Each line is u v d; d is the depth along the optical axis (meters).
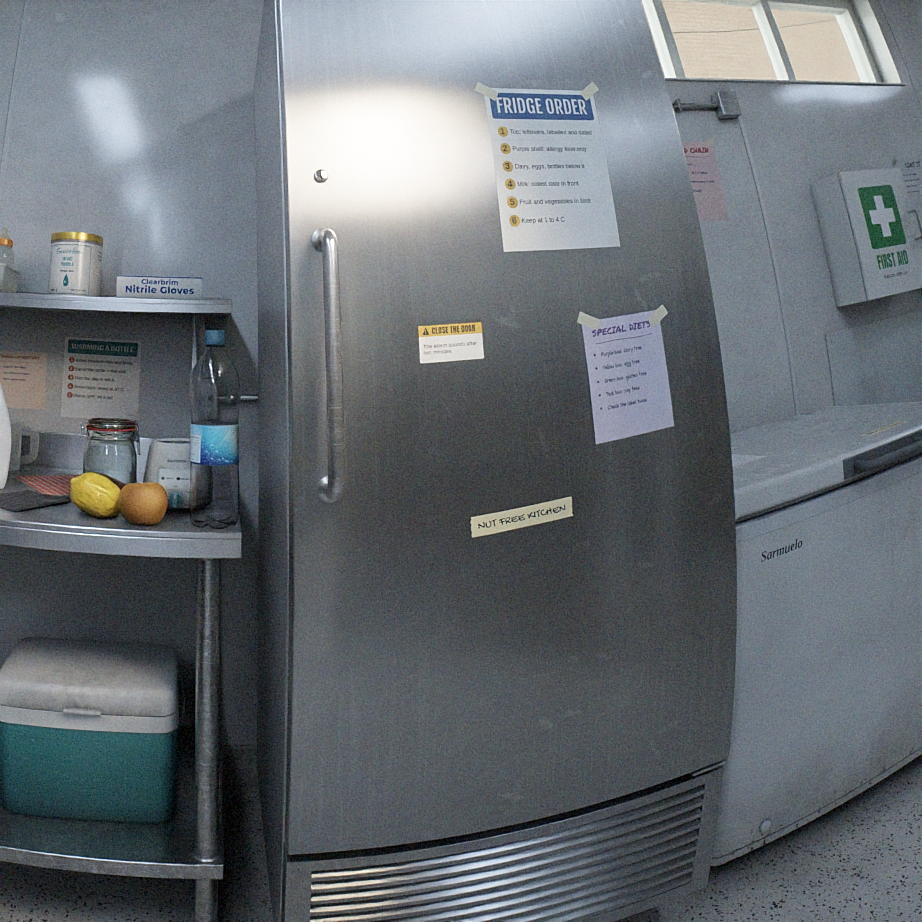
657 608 0.671
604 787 0.554
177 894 0.726
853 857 0.380
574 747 0.591
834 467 0.821
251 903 0.701
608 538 0.725
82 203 1.725
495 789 0.574
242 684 1.210
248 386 1.527
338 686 0.661
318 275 0.903
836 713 0.607
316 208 0.944
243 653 1.245
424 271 0.902
